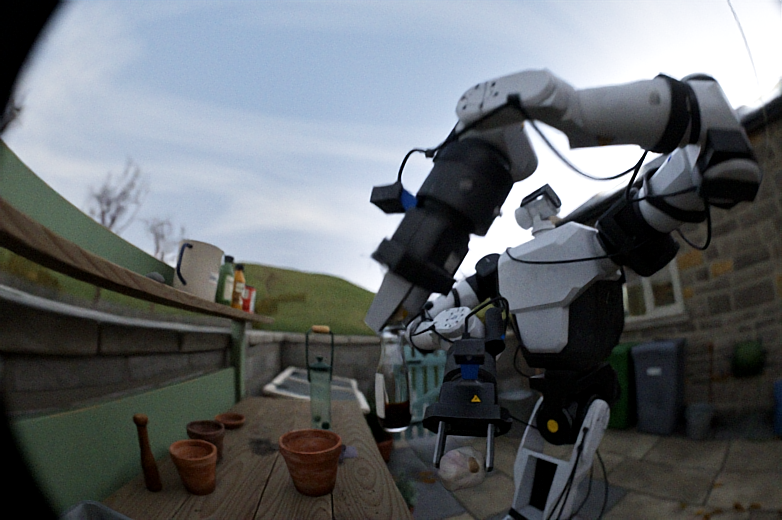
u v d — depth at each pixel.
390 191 0.284
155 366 0.367
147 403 0.272
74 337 0.122
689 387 1.477
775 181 0.699
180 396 0.407
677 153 0.195
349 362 2.191
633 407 1.780
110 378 0.205
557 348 0.439
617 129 0.170
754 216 0.979
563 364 0.446
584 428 0.372
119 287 0.176
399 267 0.208
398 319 0.257
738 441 0.589
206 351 0.663
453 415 0.296
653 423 1.403
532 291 0.495
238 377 0.816
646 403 1.526
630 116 0.154
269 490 0.289
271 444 0.478
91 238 0.167
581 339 0.413
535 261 0.459
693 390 1.422
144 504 0.104
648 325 2.076
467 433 0.308
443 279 0.259
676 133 0.133
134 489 0.115
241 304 0.728
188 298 0.326
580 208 3.819
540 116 0.191
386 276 0.250
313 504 0.282
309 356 2.075
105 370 0.196
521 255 0.528
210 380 0.594
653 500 0.651
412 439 2.305
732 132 0.092
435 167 0.243
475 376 0.334
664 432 1.272
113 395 0.202
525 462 0.435
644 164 3.941
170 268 0.422
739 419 0.788
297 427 0.629
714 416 1.082
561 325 0.434
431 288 0.247
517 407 2.221
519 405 2.223
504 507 1.067
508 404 2.266
